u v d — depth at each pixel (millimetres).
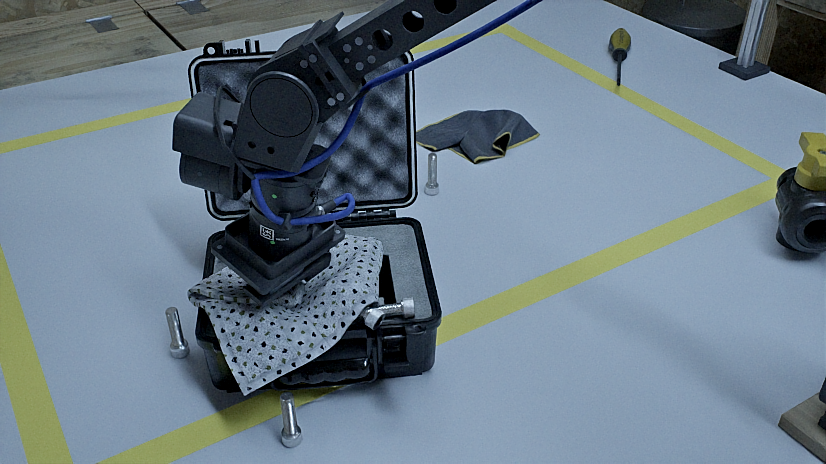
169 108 1282
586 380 795
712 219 1022
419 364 790
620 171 1119
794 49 2910
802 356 821
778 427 745
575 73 1385
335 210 898
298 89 588
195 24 1930
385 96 860
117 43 1835
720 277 926
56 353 829
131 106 1289
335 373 749
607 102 1294
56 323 867
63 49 1808
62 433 742
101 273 937
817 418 733
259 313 736
